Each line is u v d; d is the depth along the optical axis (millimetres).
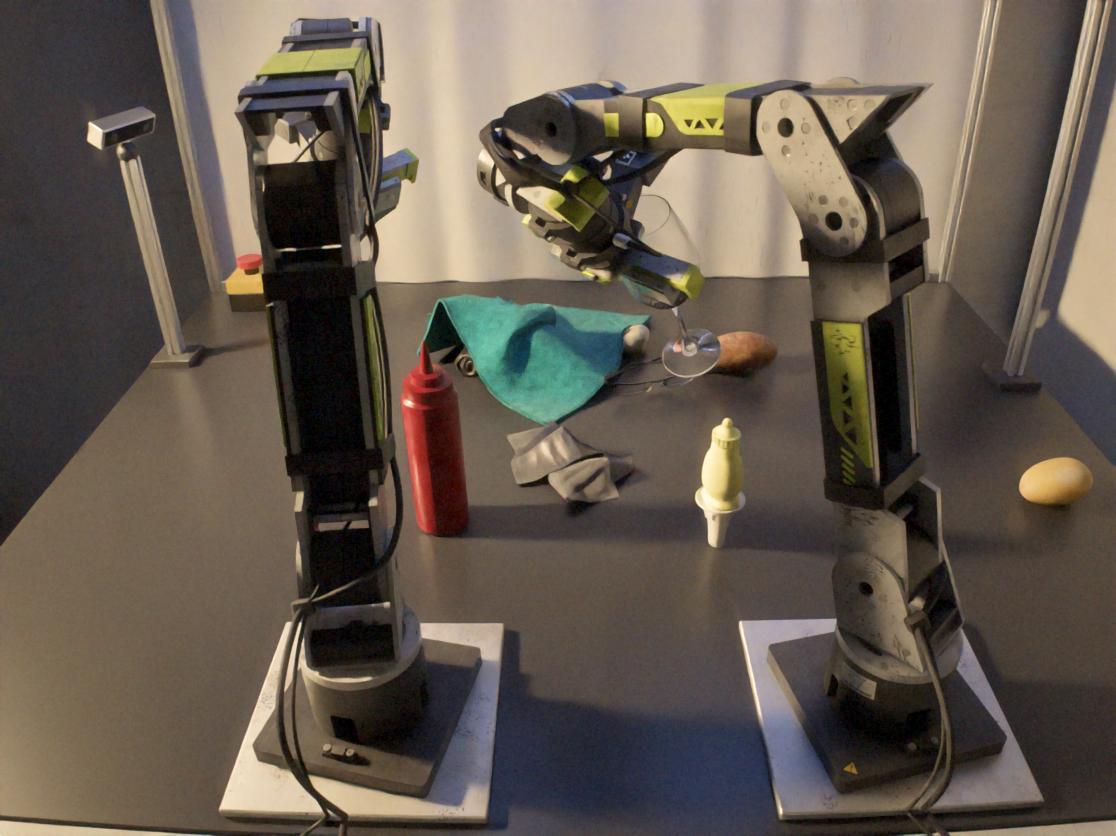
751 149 548
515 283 1469
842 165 508
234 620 802
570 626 791
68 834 610
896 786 626
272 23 1270
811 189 528
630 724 695
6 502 2011
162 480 998
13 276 1707
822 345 568
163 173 1597
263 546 894
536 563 866
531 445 1040
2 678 737
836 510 616
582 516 929
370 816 617
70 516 940
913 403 603
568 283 1464
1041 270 1072
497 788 646
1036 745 660
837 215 539
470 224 1427
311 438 643
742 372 1191
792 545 880
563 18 1263
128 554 884
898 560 592
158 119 1545
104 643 776
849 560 617
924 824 607
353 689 622
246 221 1433
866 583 627
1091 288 1445
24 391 1849
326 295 572
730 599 816
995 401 1112
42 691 725
